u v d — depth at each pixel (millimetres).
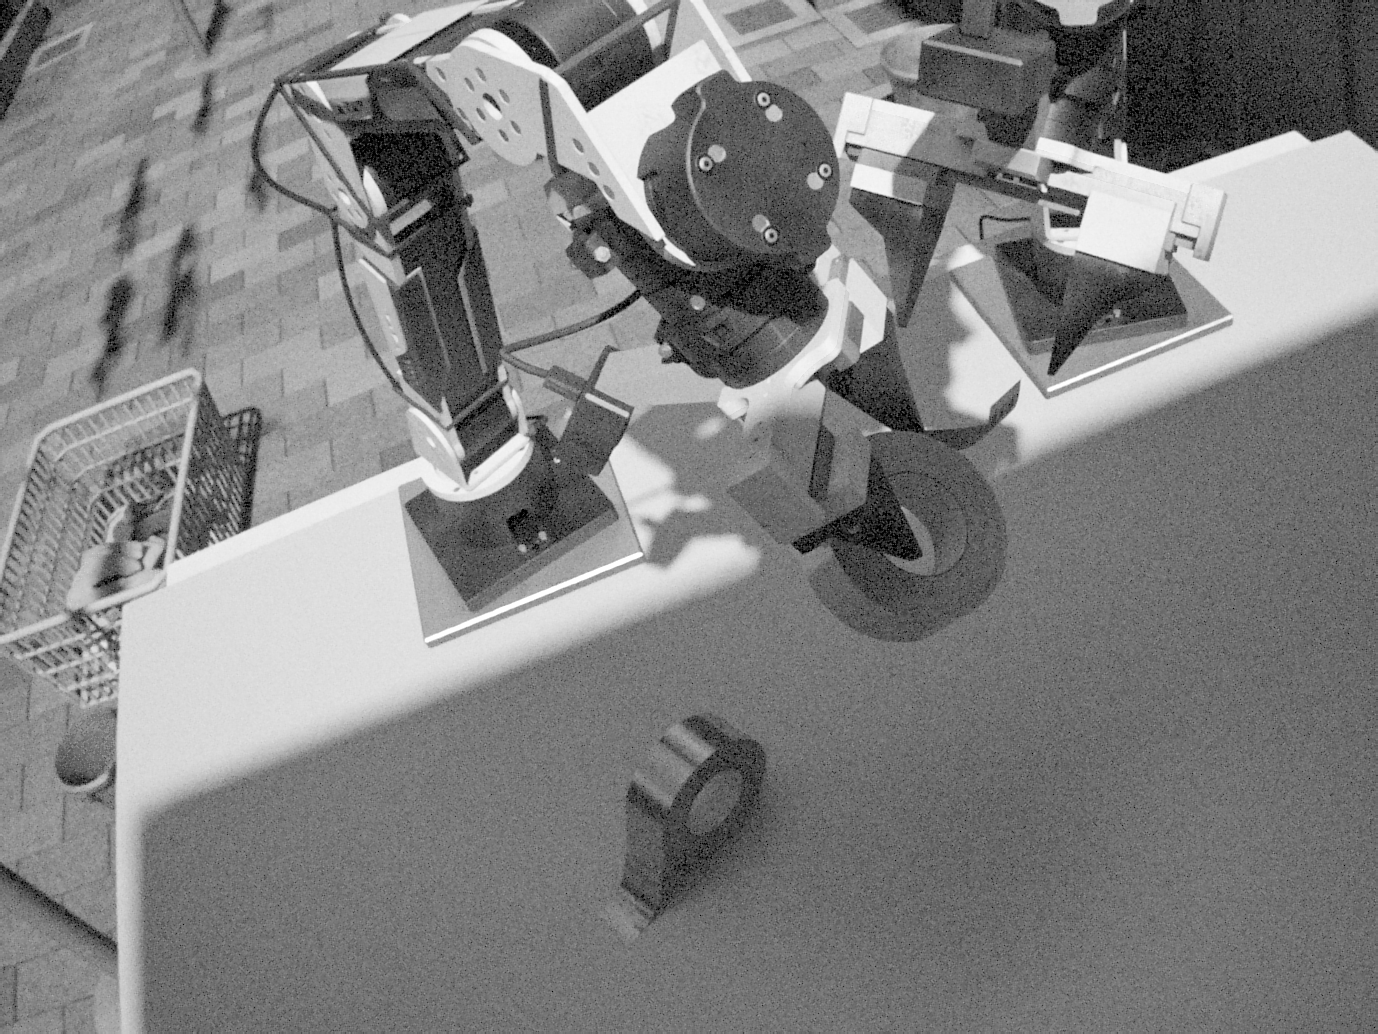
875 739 804
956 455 569
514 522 962
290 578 1006
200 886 808
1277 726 750
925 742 795
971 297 1071
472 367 812
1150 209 502
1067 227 972
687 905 745
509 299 2492
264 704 915
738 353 485
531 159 444
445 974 736
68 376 2684
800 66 2944
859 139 565
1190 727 764
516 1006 714
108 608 1926
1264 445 910
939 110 2426
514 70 406
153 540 2015
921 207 549
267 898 793
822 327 491
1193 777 739
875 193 557
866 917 719
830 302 504
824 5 3126
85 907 1652
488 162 2912
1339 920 655
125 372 2632
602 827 794
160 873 820
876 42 2961
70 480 2394
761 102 402
